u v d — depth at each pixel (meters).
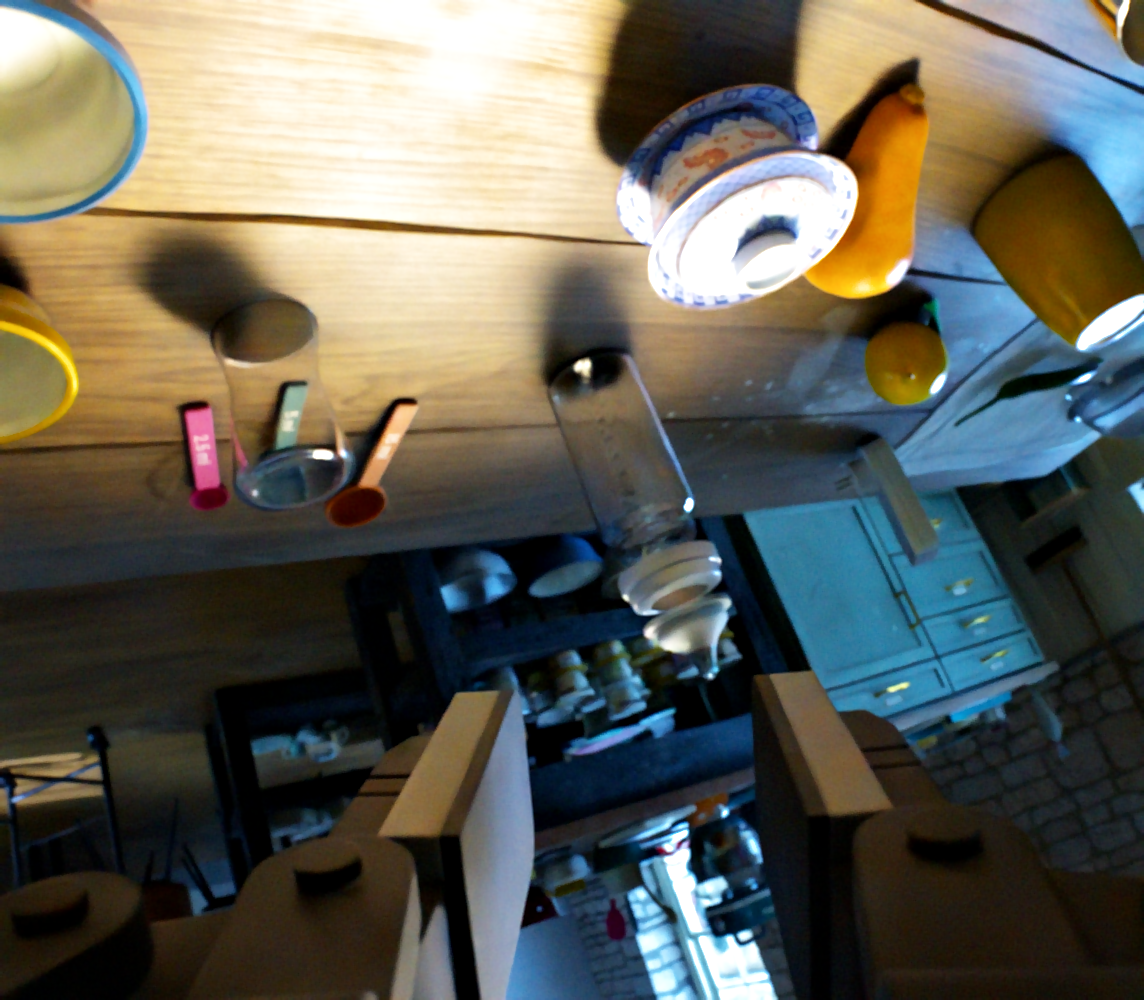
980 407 0.893
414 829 0.070
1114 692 3.413
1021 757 3.784
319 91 0.354
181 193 0.373
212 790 4.477
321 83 0.351
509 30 0.359
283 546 0.683
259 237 0.411
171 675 2.966
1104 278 0.535
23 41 0.284
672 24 0.382
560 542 2.671
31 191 0.305
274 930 0.055
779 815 0.084
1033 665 3.298
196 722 3.469
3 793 3.498
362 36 0.339
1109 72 0.503
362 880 0.061
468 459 0.662
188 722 3.439
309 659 3.254
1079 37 0.468
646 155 0.409
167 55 0.316
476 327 0.528
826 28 0.410
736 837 2.496
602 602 3.031
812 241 0.422
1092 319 0.543
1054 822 3.650
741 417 0.756
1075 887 0.060
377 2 0.328
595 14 0.365
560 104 0.402
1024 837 0.058
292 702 3.320
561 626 2.465
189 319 0.441
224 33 0.317
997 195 0.577
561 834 2.113
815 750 0.079
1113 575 3.348
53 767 3.407
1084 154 0.572
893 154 0.460
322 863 0.061
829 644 2.842
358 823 0.080
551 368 0.593
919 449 0.970
